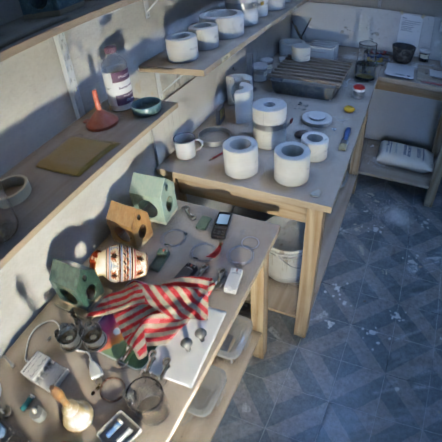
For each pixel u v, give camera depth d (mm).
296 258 1783
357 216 2504
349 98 1893
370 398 1605
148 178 1288
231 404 1643
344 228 2428
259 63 2080
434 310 1914
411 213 2490
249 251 1232
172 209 1371
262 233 1289
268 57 2184
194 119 1690
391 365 1713
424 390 1598
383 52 2400
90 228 1248
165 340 999
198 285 1124
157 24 1289
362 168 2630
